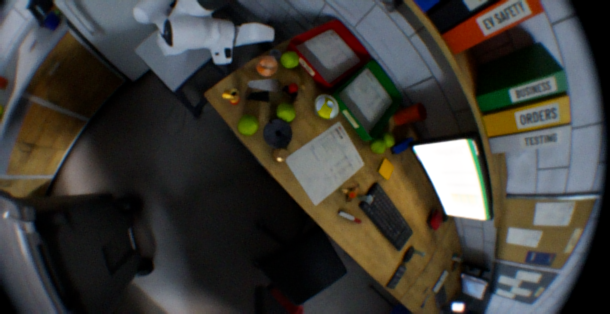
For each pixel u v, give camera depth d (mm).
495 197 341
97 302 297
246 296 1199
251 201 1311
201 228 1191
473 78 322
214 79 1324
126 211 924
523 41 149
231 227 1251
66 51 378
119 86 1012
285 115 600
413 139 838
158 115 1183
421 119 658
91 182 943
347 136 722
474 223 762
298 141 667
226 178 1282
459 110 569
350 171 710
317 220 656
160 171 1153
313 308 1329
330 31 760
